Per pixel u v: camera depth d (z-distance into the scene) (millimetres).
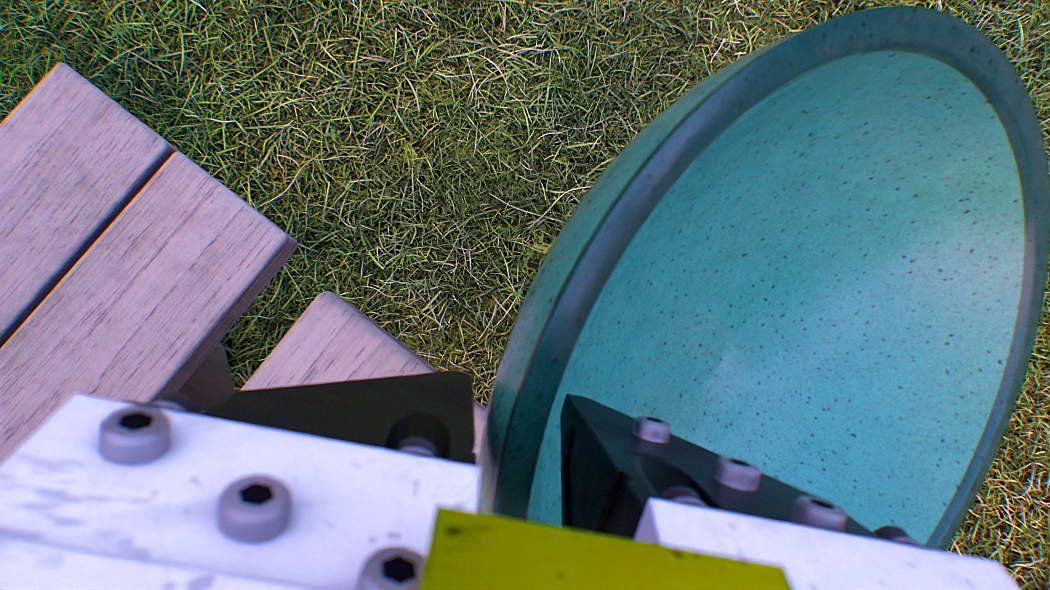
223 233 608
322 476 74
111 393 585
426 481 77
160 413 72
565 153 1088
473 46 1107
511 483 120
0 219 602
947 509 222
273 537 65
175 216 608
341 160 1073
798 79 138
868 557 82
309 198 1060
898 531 94
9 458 66
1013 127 177
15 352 587
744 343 217
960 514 223
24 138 613
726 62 1119
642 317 189
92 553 58
